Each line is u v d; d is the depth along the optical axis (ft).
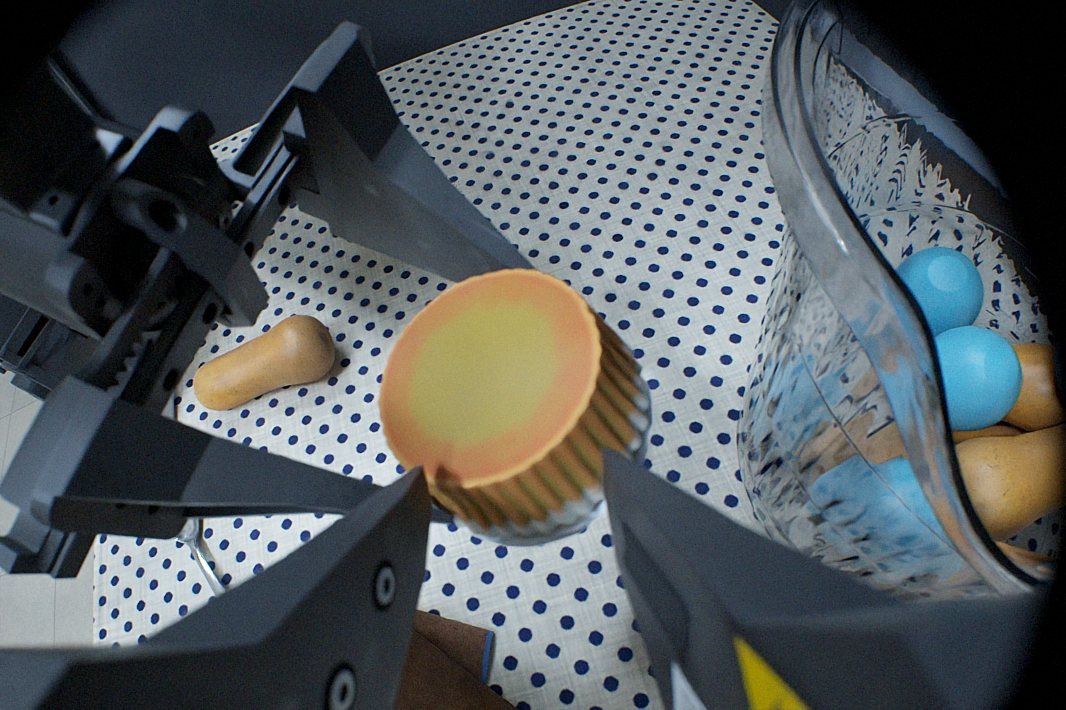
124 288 0.396
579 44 1.878
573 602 1.146
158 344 0.404
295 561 0.232
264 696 0.175
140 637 1.346
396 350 0.425
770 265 1.345
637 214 1.501
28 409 5.803
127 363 0.410
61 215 0.333
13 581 4.900
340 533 0.255
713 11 1.815
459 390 0.381
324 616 0.213
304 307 1.649
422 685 1.095
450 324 0.408
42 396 1.230
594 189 1.572
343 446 1.425
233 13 1.716
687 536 0.204
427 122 1.873
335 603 0.222
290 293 1.687
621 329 1.371
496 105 1.827
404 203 0.436
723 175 1.491
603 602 1.132
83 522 0.332
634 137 1.623
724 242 1.402
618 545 0.293
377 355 1.514
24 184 0.319
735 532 0.201
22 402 5.884
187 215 0.364
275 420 1.508
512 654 1.134
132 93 1.854
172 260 0.384
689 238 1.431
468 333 0.396
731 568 0.178
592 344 0.344
